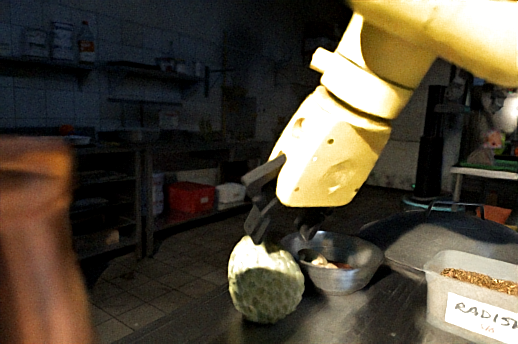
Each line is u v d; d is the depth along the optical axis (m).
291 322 0.440
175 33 3.254
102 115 2.808
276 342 0.401
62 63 2.300
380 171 5.535
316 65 0.310
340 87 0.290
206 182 3.835
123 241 2.499
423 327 0.439
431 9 0.186
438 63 5.443
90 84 2.699
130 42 2.912
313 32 4.934
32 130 2.398
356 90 0.283
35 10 2.321
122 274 2.348
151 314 1.898
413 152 5.216
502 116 7.468
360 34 0.274
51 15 2.406
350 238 0.595
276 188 0.351
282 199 0.328
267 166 0.327
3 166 0.089
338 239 0.603
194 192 2.970
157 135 2.814
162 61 3.183
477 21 0.181
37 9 2.329
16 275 0.098
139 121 3.078
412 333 0.426
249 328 0.425
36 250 0.104
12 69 2.268
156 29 3.090
